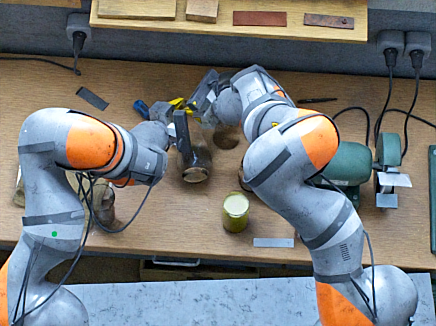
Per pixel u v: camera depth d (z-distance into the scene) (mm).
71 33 2930
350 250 2321
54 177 2339
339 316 2340
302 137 2263
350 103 3063
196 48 3055
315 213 2301
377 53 2924
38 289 2355
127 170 2552
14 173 2945
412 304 2382
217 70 3106
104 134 2300
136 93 3066
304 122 2288
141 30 2989
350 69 3104
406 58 2934
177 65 3111
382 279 2373
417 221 2900
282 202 2297
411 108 2901
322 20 2704
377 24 2884
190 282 2826
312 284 2829
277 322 2780
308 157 2266
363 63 3070
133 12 2691
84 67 3102
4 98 3051
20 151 2342
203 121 2787
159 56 3108
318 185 2857
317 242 2321
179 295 2809
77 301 2380
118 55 3119
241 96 2584
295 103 3060
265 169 2270
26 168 2332
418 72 2875
